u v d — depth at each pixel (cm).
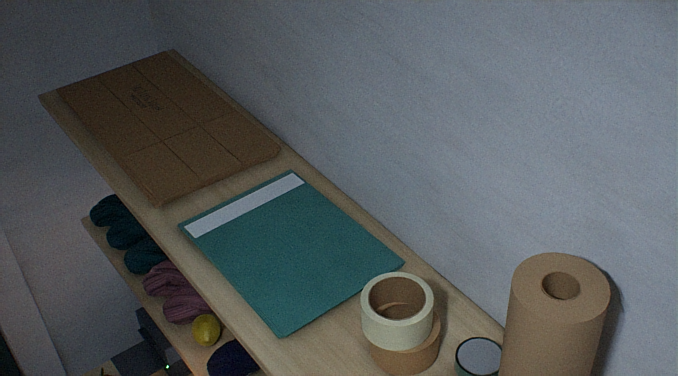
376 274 116.0
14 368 199.8
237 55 144.7
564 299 83.8
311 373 103.8
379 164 119.3
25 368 199.4
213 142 139.7
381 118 113.2
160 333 194.6
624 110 76.3
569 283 82.0
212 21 147.3
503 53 86.7
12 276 183.0
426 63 98.9
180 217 127.5
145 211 128.6
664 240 79.2
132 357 199.8
